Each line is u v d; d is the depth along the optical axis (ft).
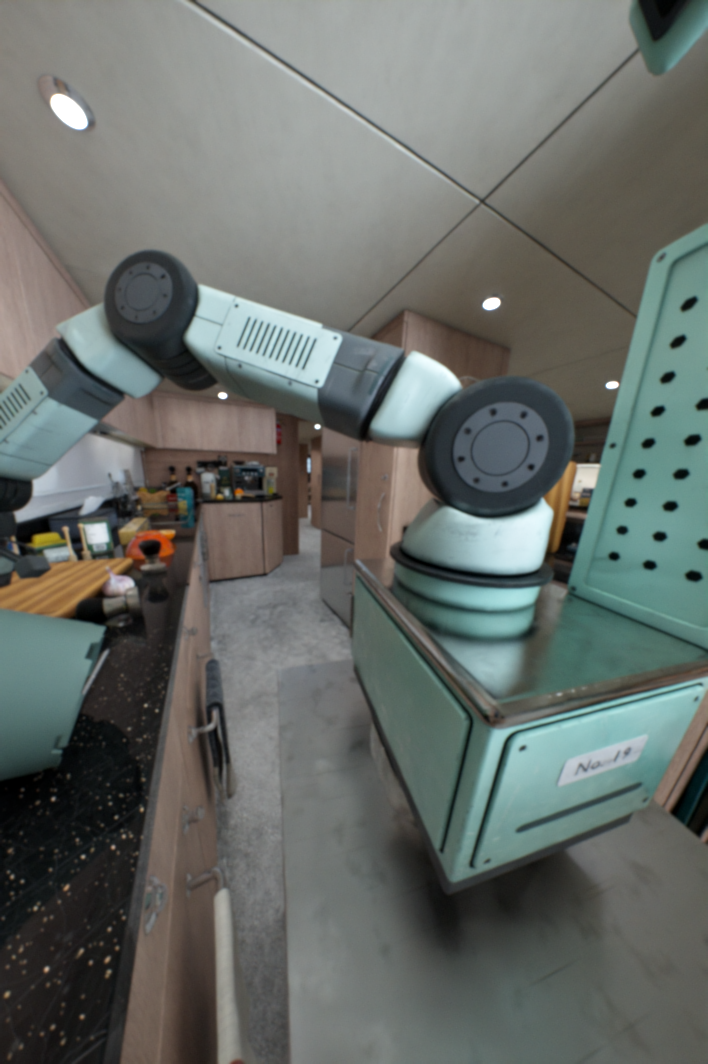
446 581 0.774
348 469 5.471
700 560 0.607
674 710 0.576
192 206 2.340
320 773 1.021
